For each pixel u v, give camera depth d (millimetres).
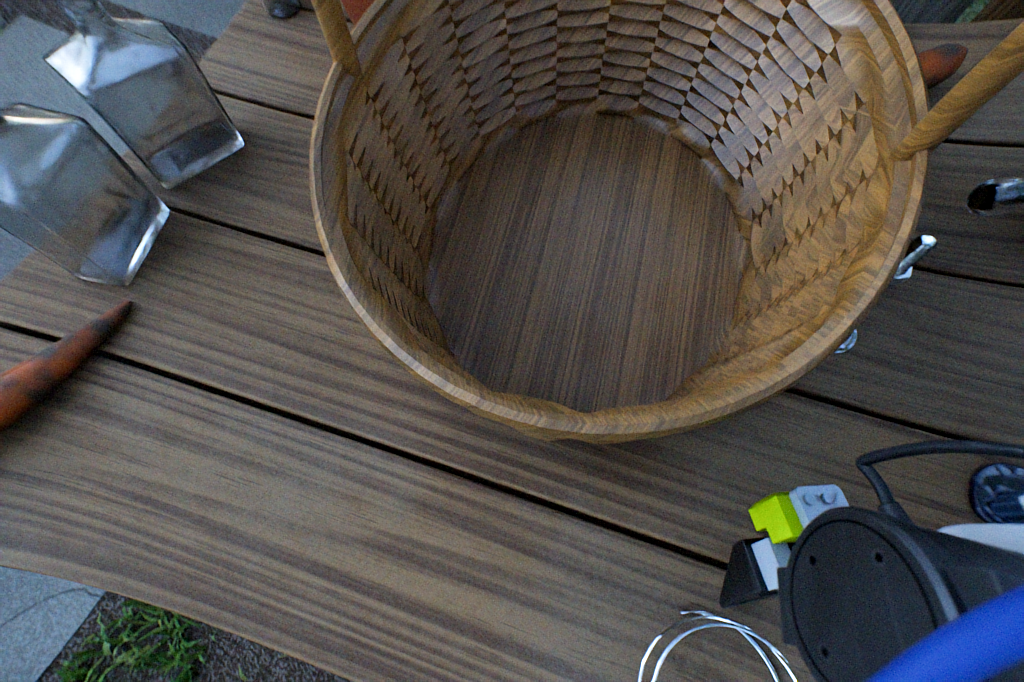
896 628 162
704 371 400
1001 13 1017
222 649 1019
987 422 399
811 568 192
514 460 392
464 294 443
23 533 381
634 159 498
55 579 1077
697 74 469
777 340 312
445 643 346
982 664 130
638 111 513
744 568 309
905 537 164
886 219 301
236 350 433
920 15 1029
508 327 429
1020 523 361
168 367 428
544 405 262
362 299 276
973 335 427
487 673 339
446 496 383
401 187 419
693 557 384
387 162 399
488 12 437
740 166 465
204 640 1026
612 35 475
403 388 417
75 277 463
